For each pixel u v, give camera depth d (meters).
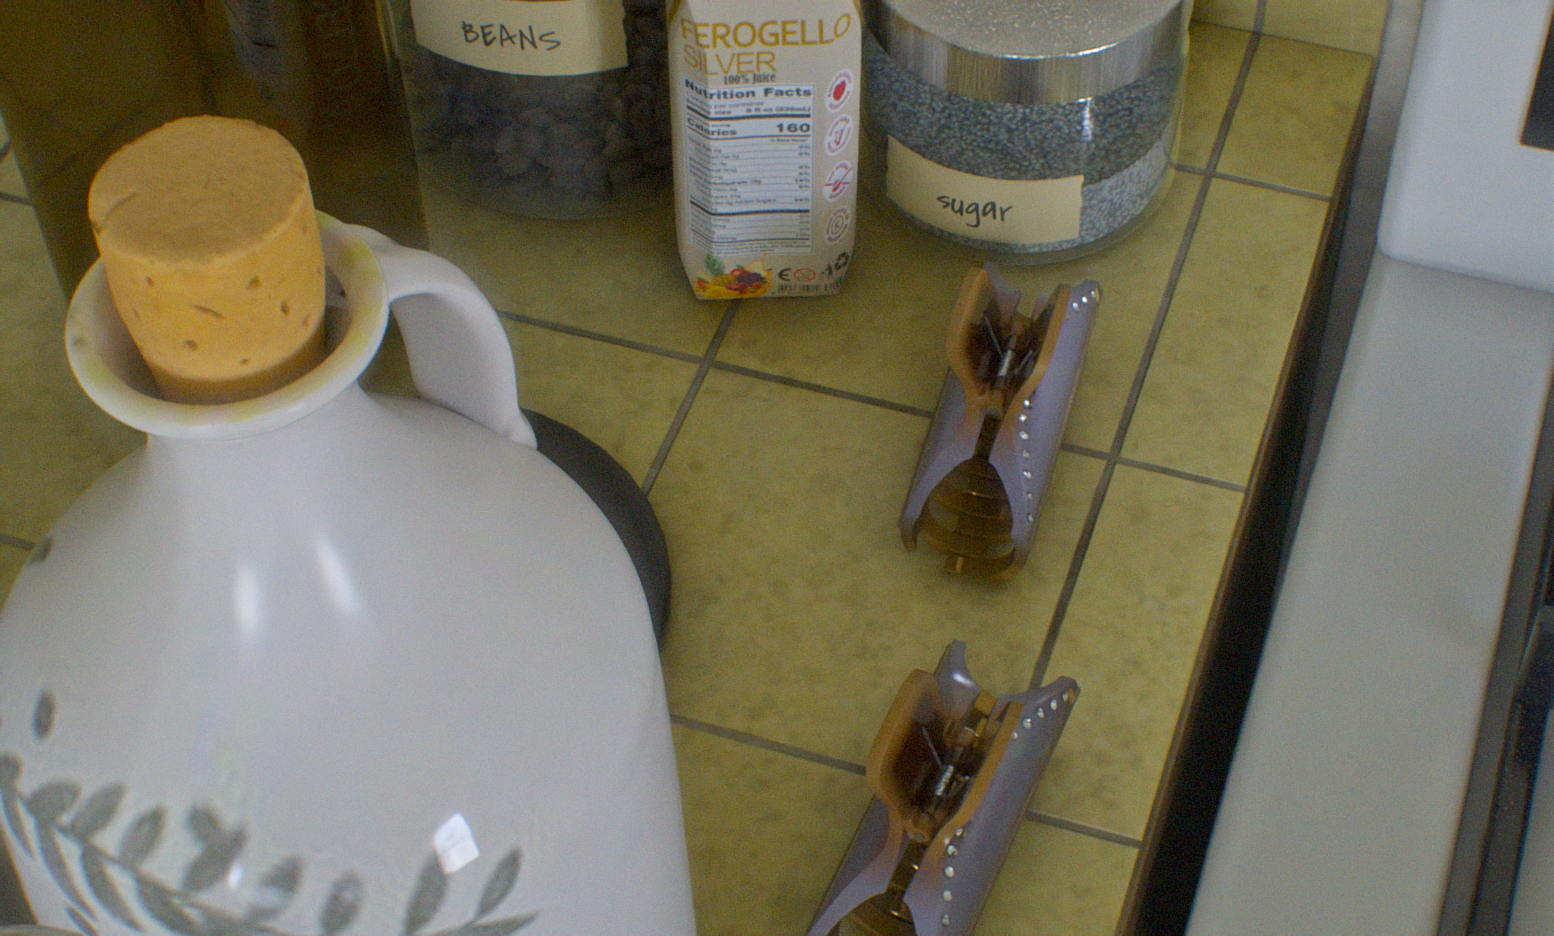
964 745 0.563
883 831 0.554
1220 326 0.685
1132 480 0.652
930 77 0.658
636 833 0.417
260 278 0.334
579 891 0.405
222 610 0.370
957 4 0.655
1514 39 0.629
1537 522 0.656
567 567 0.403
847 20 0.625
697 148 0.650
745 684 0.615
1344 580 0.628
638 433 0.665
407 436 0.388
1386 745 0.598
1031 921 0.572
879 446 0.661
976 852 0.554
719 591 0.632
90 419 0.672
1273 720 0.603
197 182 0.336
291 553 0.367
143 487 0.374
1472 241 0.680
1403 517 0.640
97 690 0.381
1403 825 0.584
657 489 0.653
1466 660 0.612
